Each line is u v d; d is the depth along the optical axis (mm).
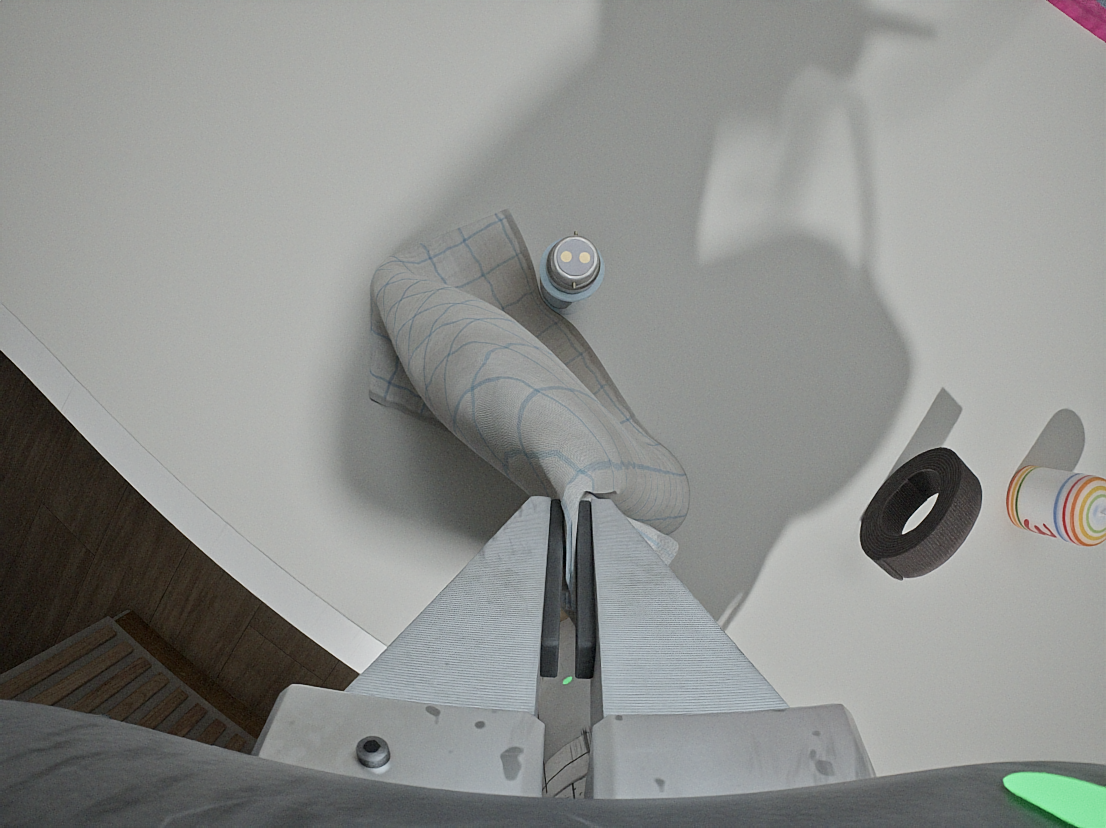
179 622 1128
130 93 373
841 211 390
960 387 395
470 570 74
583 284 306
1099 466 401
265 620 1133
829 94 388
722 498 391
